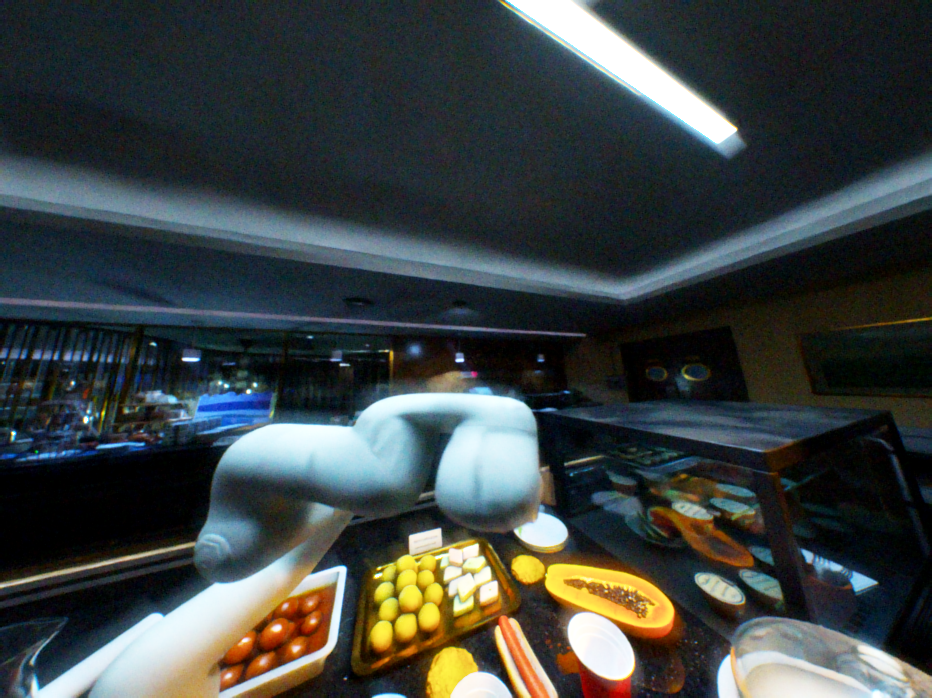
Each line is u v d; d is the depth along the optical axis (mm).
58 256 1191
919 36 620
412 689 336
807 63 668
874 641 419
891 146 928
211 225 1257
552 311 2469
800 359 1936
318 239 1408
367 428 193
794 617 343
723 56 647
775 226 1421
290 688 340
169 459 1745
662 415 720
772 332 2078
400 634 392
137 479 1657
